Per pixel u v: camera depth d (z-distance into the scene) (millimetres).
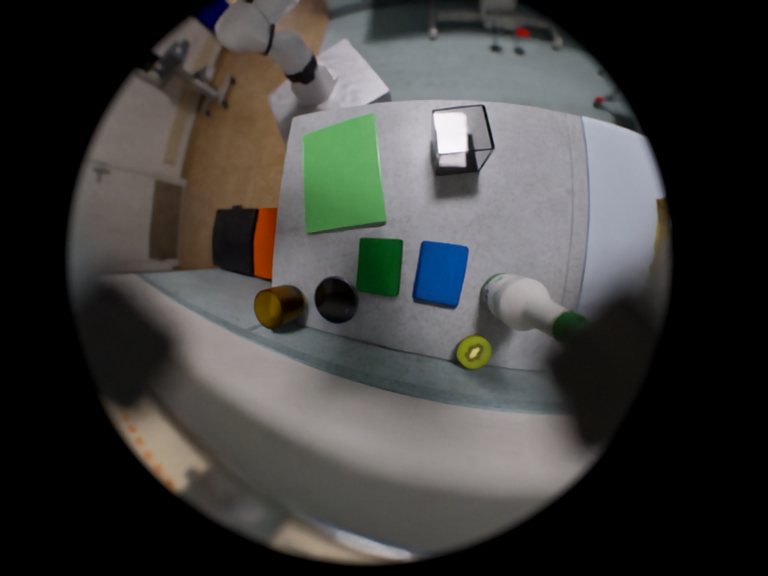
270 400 183
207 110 1749
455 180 298
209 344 260
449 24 1013
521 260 272
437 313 315
